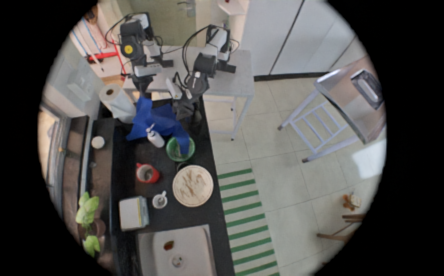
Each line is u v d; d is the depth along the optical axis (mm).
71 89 573
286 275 1247
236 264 1295
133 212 581
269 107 2014
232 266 601
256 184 1611
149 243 733
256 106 2012
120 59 1731
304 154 1764
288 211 1506
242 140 1809
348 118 975
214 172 766
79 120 661
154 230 649
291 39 1540
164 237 787
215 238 647
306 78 2268
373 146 1840
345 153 1786
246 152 1751
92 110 725
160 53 955
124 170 751
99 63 1730
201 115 896
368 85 1320
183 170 747
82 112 651
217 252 623
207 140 834
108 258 483
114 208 599
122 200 627
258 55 1701
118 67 1965
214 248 630
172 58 1104
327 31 1459
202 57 536
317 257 1308
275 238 1399
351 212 1490
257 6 1179
